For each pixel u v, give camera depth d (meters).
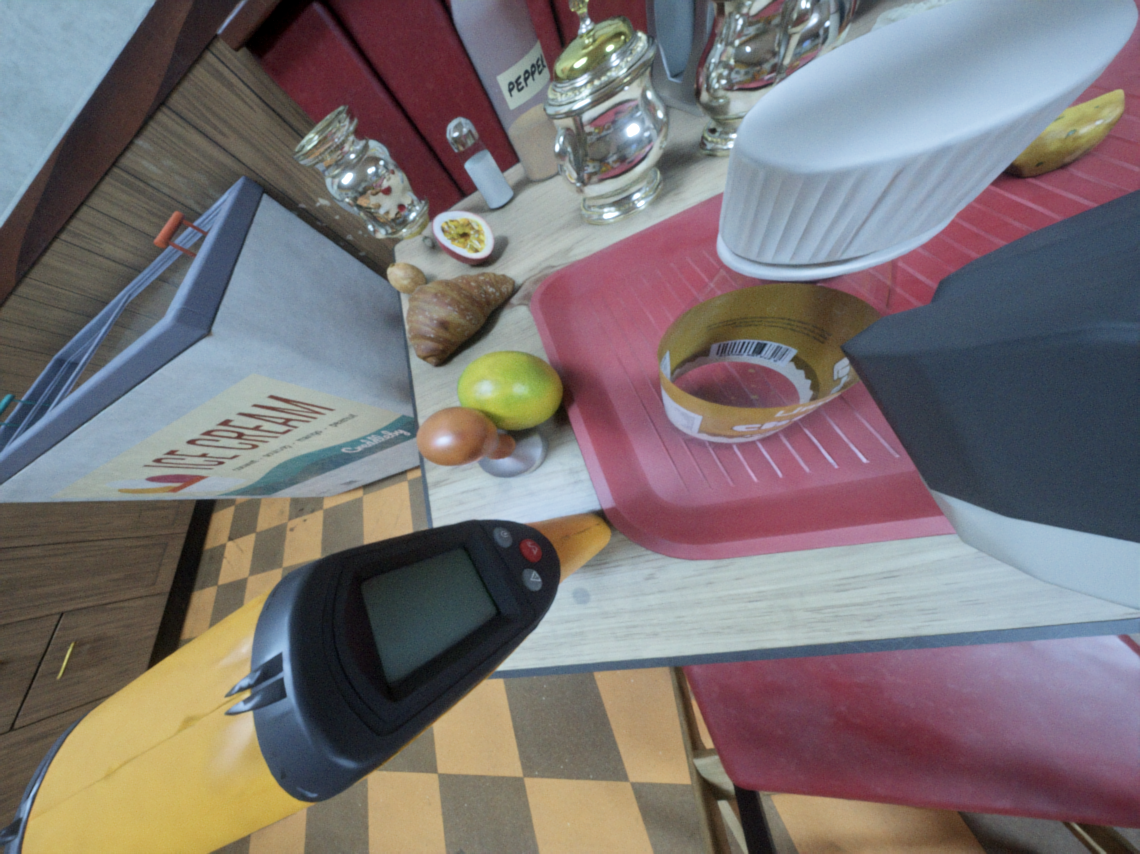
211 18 0.435
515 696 0.805
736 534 0.129
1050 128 0.131
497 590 0.068
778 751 0.291
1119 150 0.135
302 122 0.556
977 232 0.146
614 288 0.227
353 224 0.740
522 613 0.065
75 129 0.502
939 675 0.269
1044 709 0.242
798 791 0.278
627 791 0.649
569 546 0.101
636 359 0.197
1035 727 0.241
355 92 0.486
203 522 1.814
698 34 0.220
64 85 0.461
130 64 0.455
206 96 0.502
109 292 0.760
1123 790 0.218
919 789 0.252
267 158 0.591
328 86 0.474
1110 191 0.131
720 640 0.132
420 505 1.190
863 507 0.119
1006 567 0.107
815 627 0.121
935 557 0.115
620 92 0.175
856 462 0.133
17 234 0.611
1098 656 0.241
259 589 1.406
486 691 0.839
